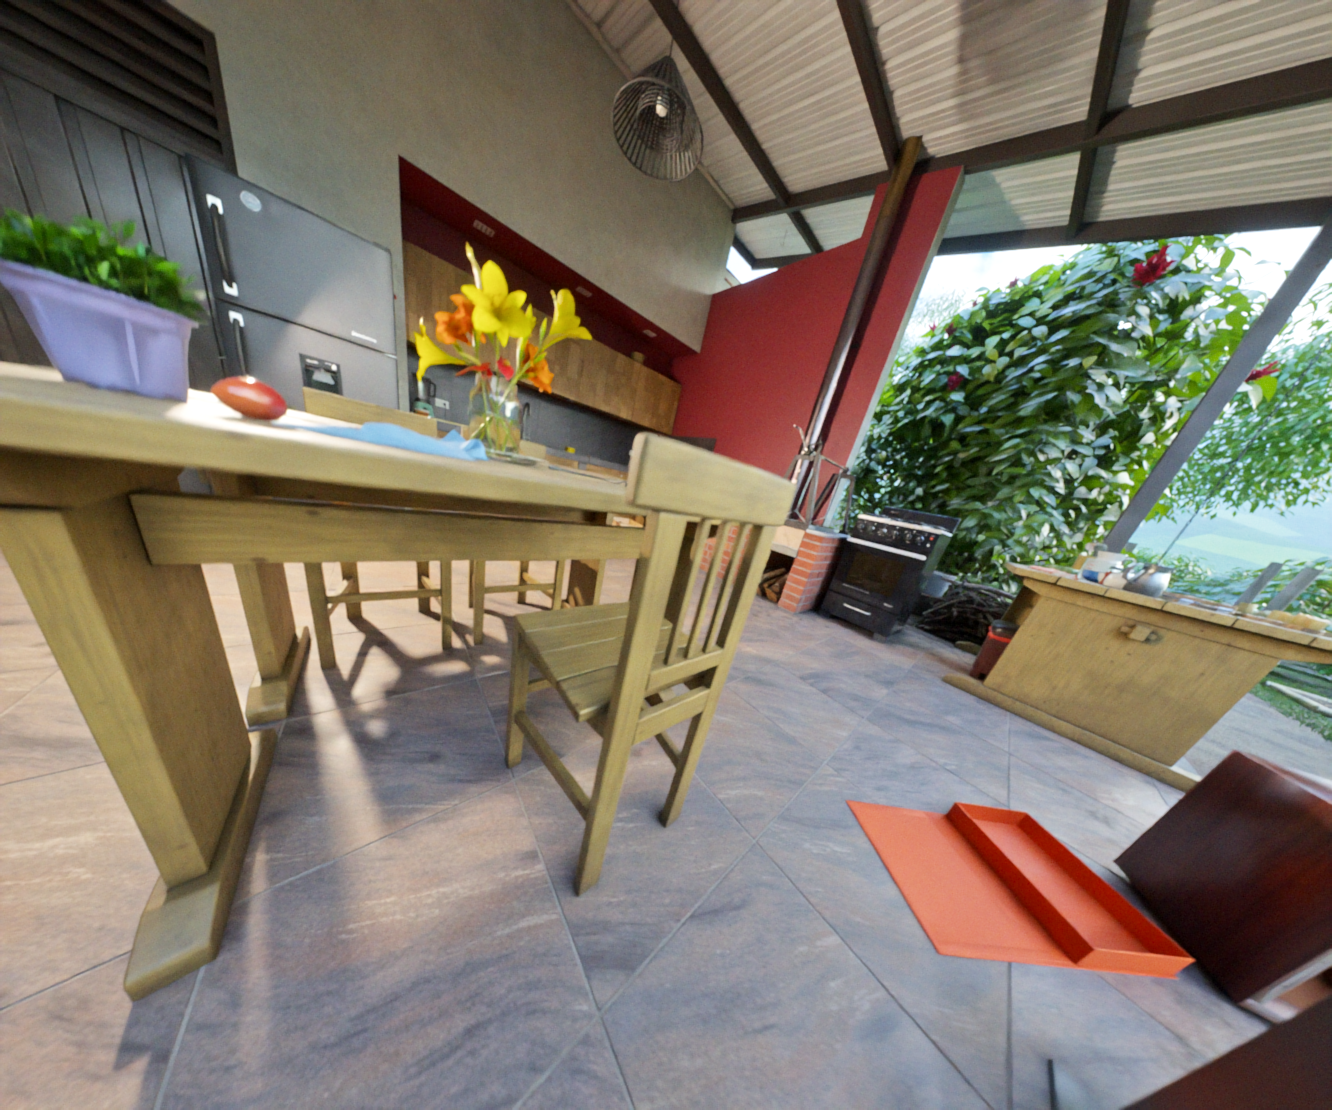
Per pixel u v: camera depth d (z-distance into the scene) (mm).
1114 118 1825
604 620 758
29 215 1559
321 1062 398
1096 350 2433
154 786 409
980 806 942
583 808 583
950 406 3257
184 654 467
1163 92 1691
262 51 1738
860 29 1861
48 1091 350
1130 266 2473
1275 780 691
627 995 500
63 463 300
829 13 1917
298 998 437
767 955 579
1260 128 1680
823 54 2087
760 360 3557
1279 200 1911
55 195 1577
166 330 383
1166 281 2223
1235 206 2014
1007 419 2747
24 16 1420
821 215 3357
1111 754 1456
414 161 2194
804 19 1962
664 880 655
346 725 832
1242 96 1557
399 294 2381
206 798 492
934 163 2413
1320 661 1123
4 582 1061
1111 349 2426
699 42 2294
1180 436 2105
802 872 725
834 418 3004
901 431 3832
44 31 1447
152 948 419
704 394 4200
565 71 2481
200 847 468
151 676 399
